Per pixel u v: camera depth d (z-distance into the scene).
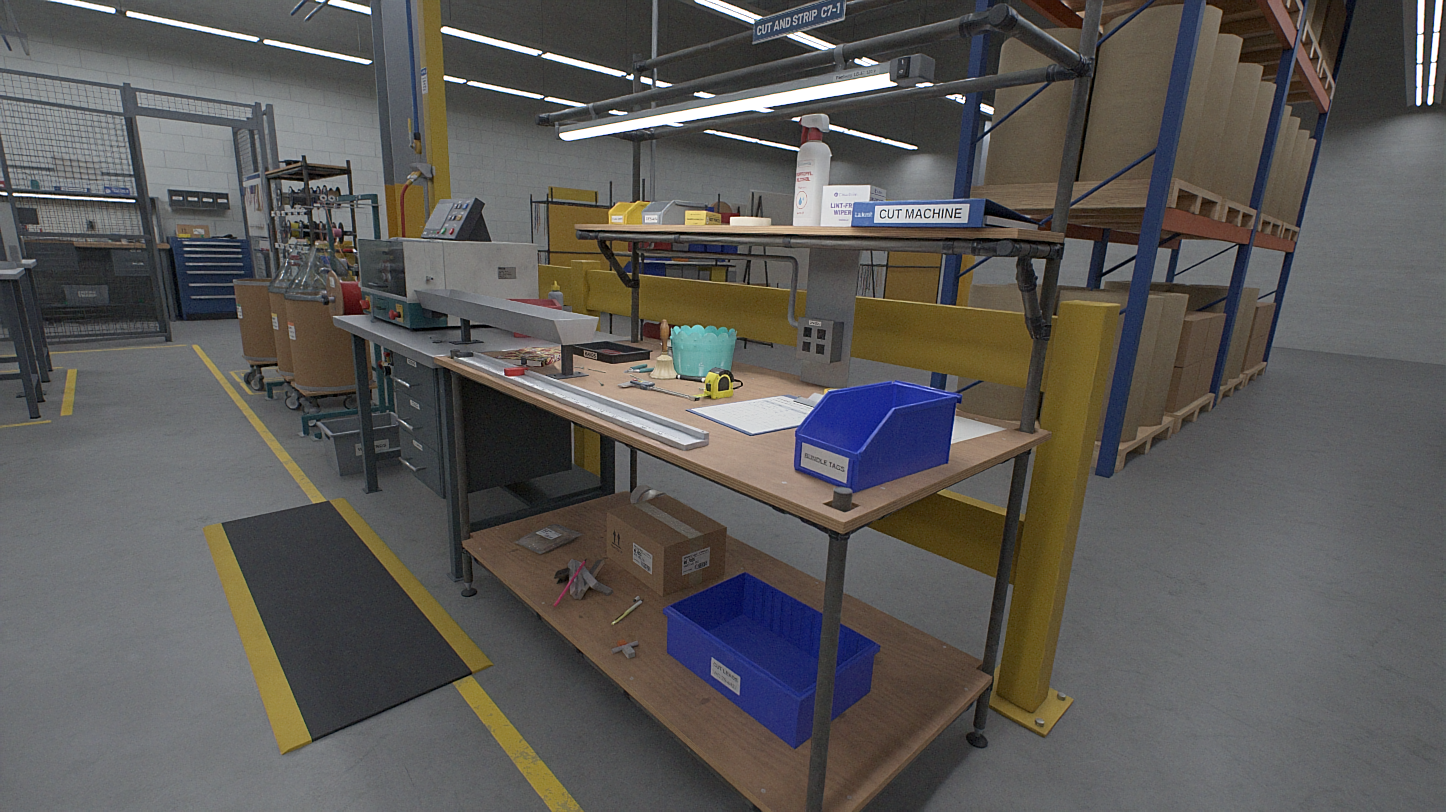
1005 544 1.451
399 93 4.460
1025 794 1.433
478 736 1.535
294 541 2.431
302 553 2.343
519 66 10.782
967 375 1.696
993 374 1.645
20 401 4.159
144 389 4.583
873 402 1.187
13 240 4.422
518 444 2.338
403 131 4.524
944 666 1.539
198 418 3.953
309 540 2.445
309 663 1.753
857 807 1.145
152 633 1.869
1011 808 1.396
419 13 2.951
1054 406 1.528
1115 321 1.480
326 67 8.972
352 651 1.810
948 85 1.407
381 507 2.786
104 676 1.685
